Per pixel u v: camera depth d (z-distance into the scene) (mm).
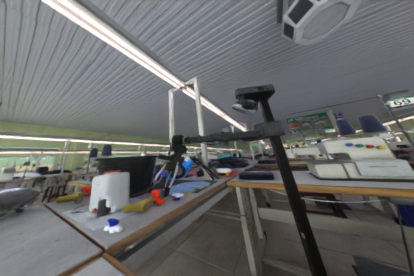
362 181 587
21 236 313
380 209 1292
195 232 1195
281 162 530
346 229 770
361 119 824
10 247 271
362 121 819
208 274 759
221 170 1004
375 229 714
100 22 702
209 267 806
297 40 2137
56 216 425
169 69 1177
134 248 304
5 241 296
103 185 425
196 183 758
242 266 797
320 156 1623
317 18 1811
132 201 529
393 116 764
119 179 460
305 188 591
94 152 1441
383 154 620
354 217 1259
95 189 445
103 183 429
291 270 714
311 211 1236
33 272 201
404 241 602
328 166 673
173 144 607
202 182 759
